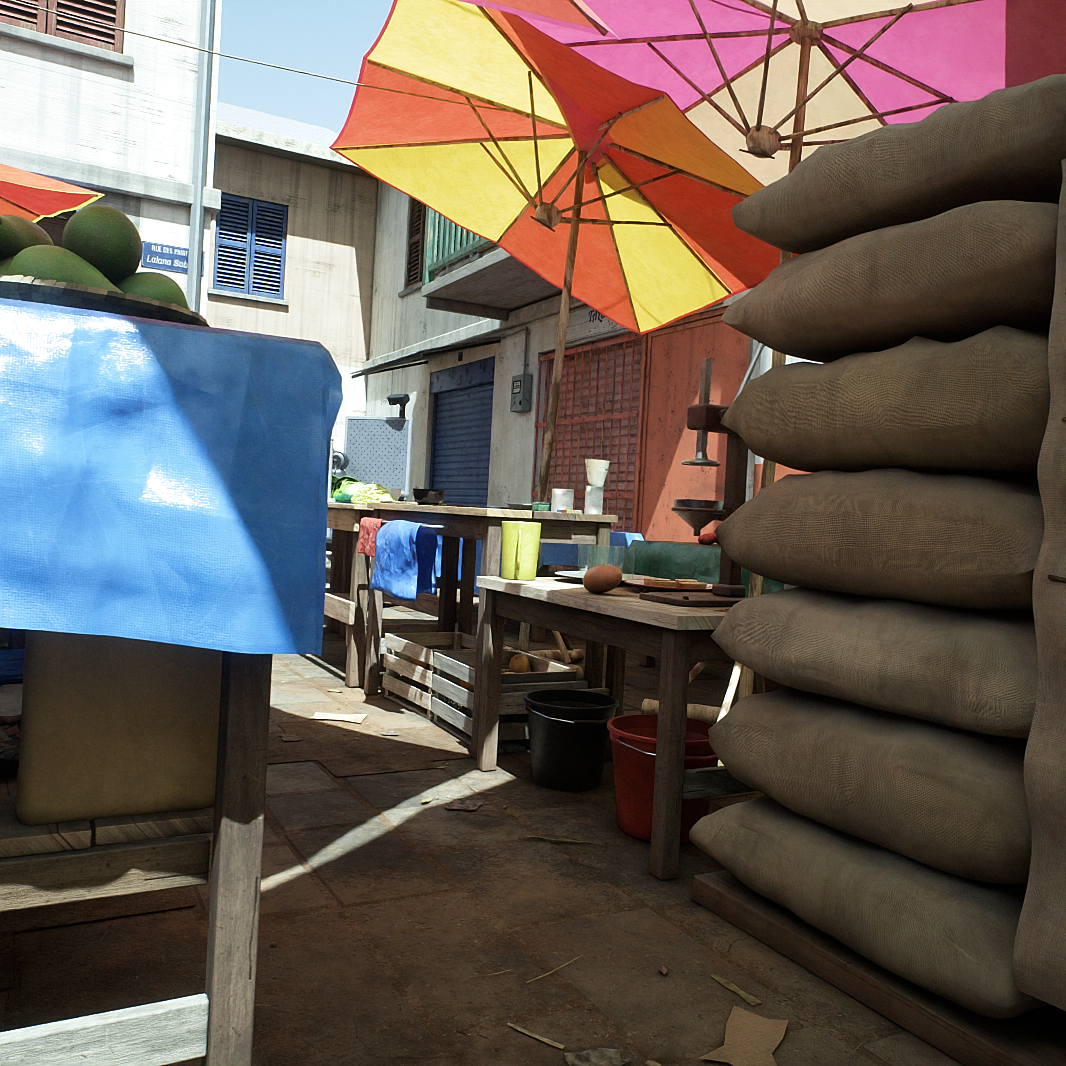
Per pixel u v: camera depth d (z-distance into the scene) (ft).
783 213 5.638
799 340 5.602
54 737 3.261
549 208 13.749
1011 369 4.330
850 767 4.992
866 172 5.125
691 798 6.633
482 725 8.971
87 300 3.096
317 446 3.138
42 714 3.239
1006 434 4.376
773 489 5.712
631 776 7.280
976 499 4.543
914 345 4.903
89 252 3.285
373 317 42.268
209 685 3.504
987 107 4.532
